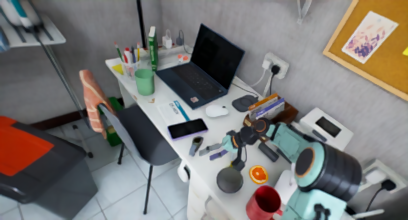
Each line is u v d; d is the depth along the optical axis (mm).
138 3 1103
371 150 762
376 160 750
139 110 1135
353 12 619
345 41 666
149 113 766
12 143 814
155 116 762
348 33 650
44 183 787
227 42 878
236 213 575
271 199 580
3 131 841
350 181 215
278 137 424
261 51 947
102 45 1325
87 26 1203
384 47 599
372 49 619
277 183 645
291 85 904
